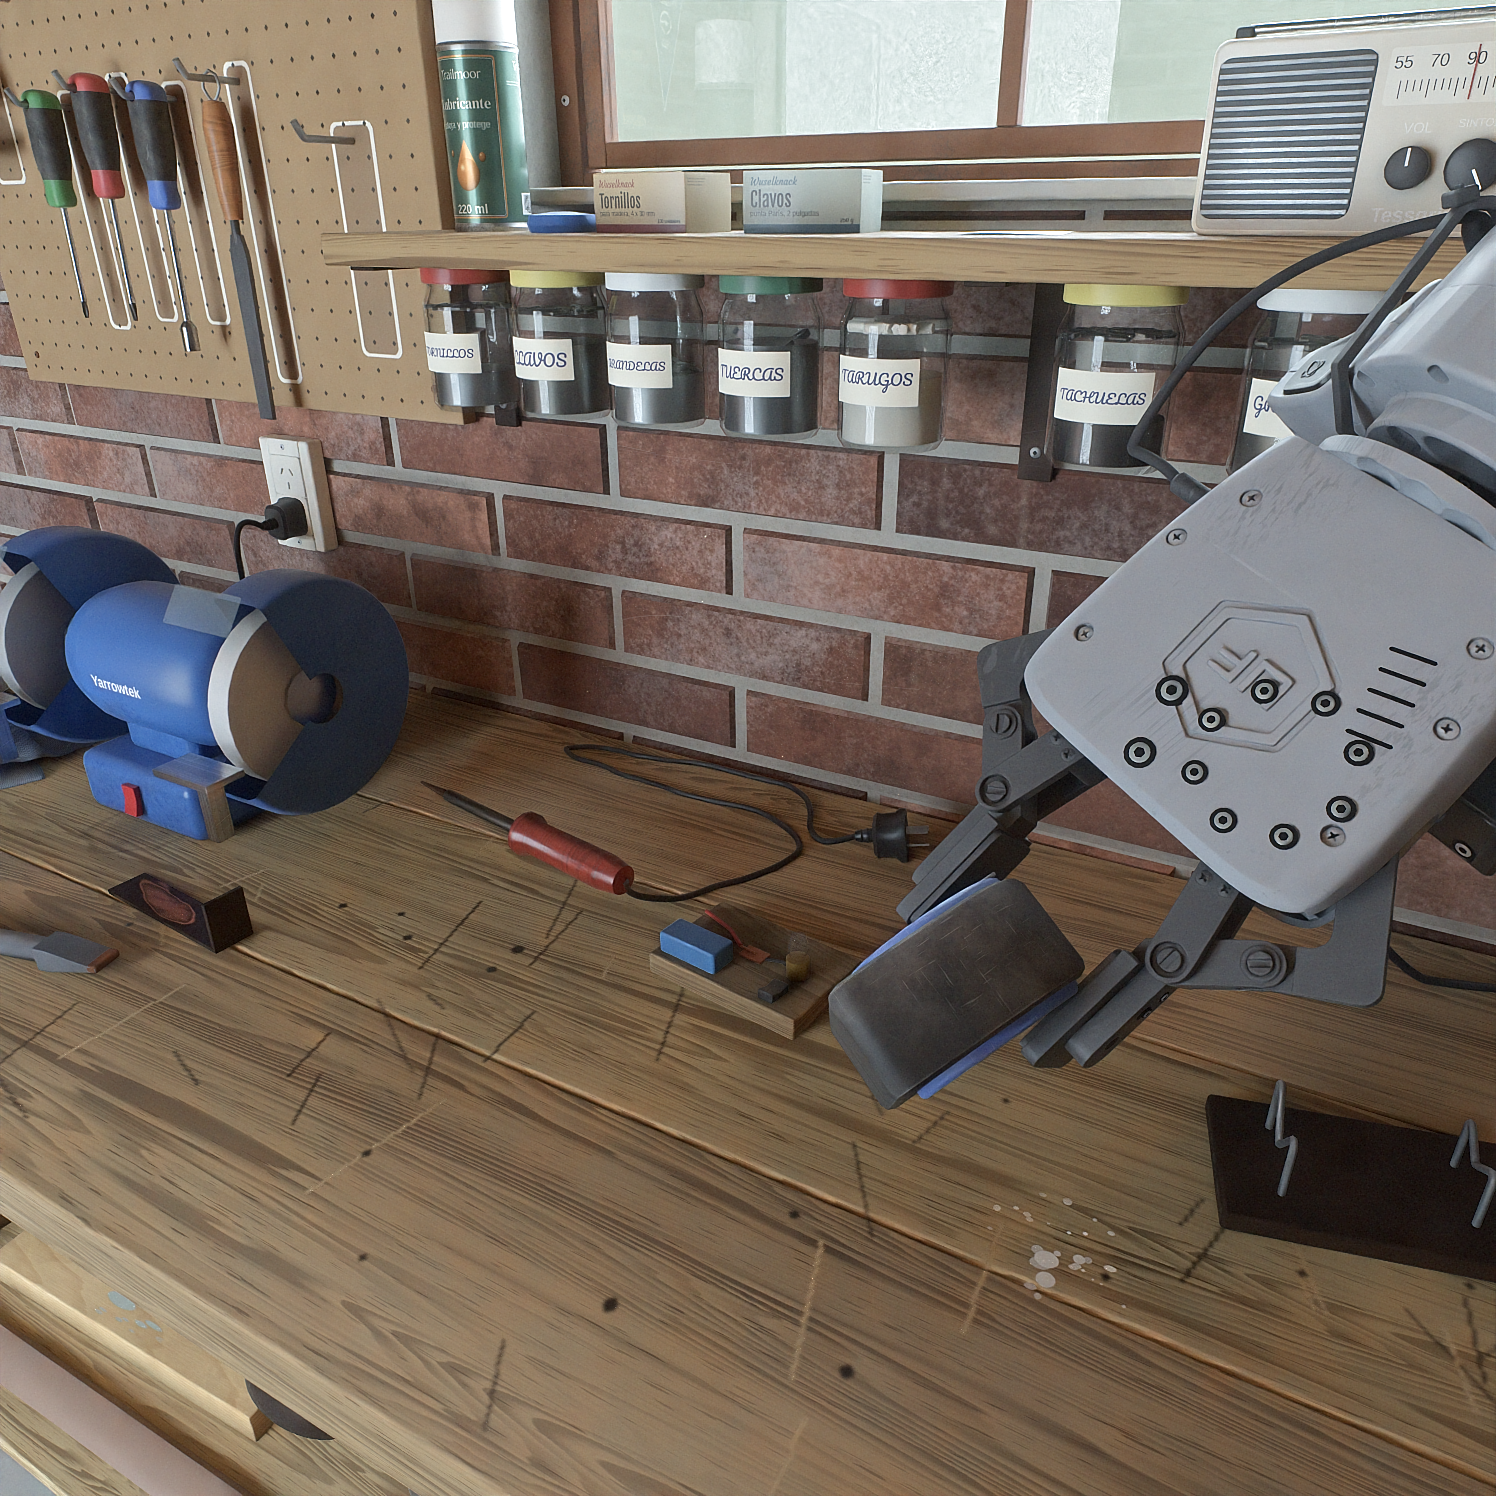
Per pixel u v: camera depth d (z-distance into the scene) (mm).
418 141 932
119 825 955
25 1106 656
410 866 893
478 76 790
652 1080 672
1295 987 282
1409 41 531
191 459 1266
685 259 694
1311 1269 550
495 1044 702
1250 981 286
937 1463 467
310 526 1179
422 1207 588
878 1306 533
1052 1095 659
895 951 285
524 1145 626
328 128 972
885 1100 308
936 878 327
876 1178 603
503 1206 588
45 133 1089
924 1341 517
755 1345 515
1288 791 273
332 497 1178
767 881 869
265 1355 523
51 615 975
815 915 827
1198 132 754
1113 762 296
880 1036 278
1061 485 804
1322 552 282
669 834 935
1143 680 297
